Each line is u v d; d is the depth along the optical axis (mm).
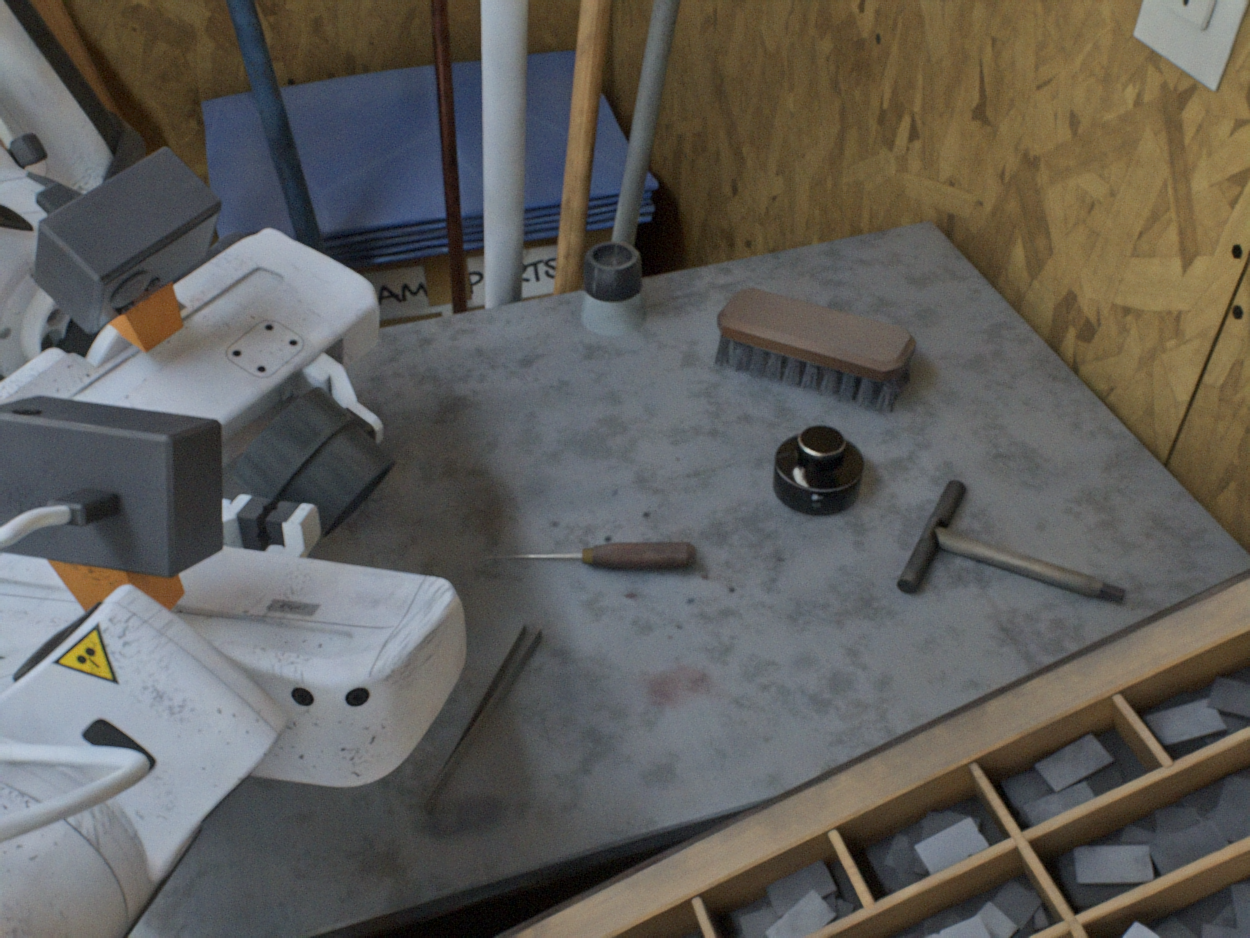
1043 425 765
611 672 635
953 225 914
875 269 887
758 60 1189
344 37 1525
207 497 412
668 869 467
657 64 915
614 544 679
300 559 484
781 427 768
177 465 393
